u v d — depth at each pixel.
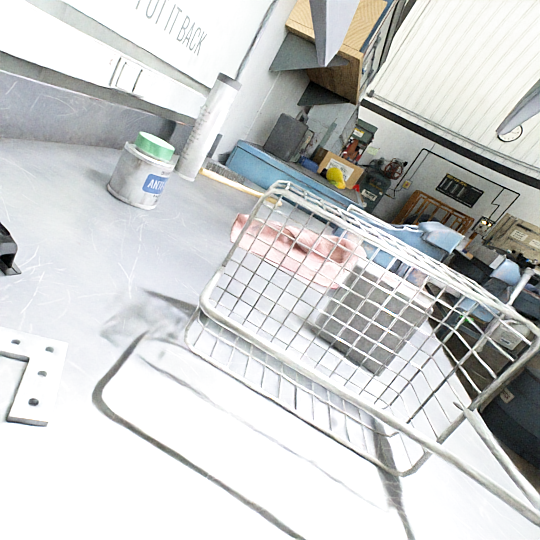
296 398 0.320
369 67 4.658
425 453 0.288
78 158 0.617
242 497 0.218
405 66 9.031
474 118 8.775
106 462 0.198
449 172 9.085
